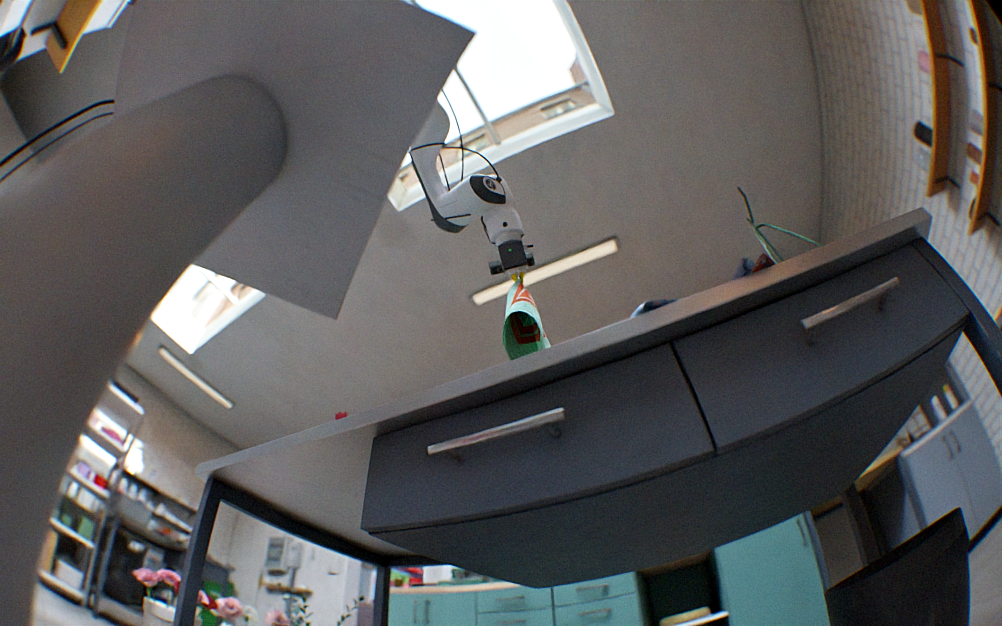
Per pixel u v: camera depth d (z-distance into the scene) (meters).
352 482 0.706
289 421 4.438
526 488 0.398
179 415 4.250
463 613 1.856
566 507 0.397
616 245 2.669
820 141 1.884
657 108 1.953
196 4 0.153
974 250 0.693
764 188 2.280
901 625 0.148
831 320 0.320
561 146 2.192
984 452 0.657
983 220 0.532
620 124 2.059
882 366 0.253
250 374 3.755
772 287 0.367
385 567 1.171
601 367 0.454
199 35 0.177
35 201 0.065
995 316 0.437
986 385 0.721
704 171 2.247
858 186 1.691
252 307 3.068
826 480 0.495
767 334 0.361
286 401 4.119
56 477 0.077
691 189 2.363
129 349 0.142
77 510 1.992
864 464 0.489
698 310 0.398
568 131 2.115
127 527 1.947
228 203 0.208
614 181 2.361
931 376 0.272
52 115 1.201
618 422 0.397
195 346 3.516
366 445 0.592
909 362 0.243
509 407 0.482
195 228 0.174
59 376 0.081
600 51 1.713
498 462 0.437
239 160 0.204
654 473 0.349
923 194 1.020
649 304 0.436
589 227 2.634
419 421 0.540
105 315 0.109
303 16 0.191
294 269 0.369
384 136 0.277
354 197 0.317
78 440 0.098
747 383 0.343
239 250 0.345
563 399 0.451
